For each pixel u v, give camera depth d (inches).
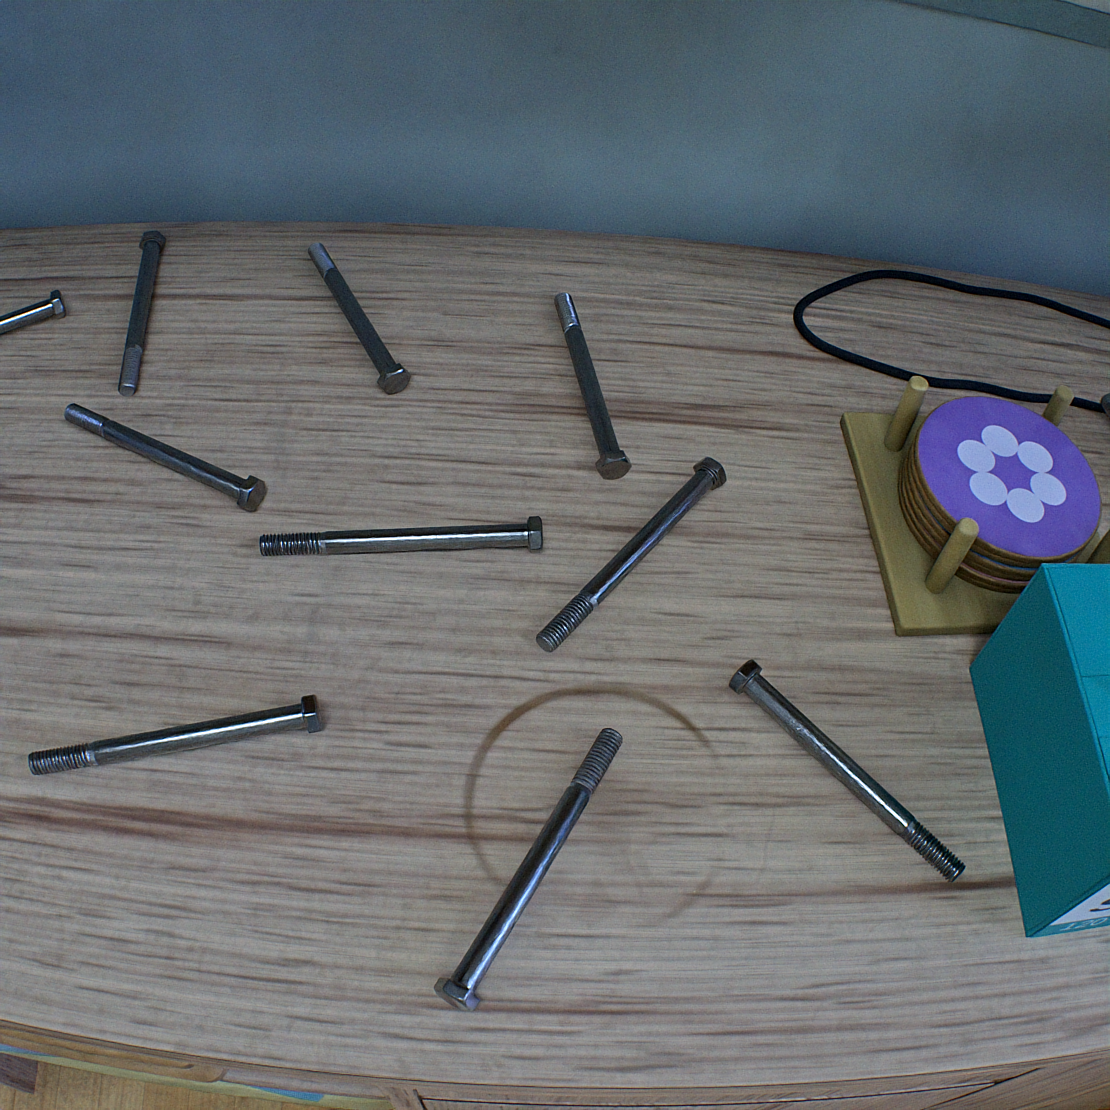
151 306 21.02
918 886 14.76
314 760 15.44
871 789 15.23
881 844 15.15
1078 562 18.11
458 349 20.64
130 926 13.64
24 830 14.29
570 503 18.57
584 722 16.12
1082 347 22.31
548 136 21.09
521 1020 13.37
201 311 20.98
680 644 17.03
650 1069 13.05
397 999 13.42
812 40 18.90
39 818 14.43
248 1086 27.99
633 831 15.12
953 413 18.43
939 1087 20.41
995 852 15.10
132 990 13.09
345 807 15.04
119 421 19.10
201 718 15.68
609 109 20.51
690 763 15.81
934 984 13.85
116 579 17.03
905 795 15.64
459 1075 12.86
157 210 22.48
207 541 17.62
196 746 15.12
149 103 20.11
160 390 19.61
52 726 15.35
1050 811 13.93
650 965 13.94
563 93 20.22
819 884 14.74
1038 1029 13.40
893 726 16.35
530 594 17.42
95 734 15.35
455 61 19.61
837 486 19.21
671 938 14.18
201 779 15.09
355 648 16.61
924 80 19.40
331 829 14.82
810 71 19.49
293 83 19.93
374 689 16.21
